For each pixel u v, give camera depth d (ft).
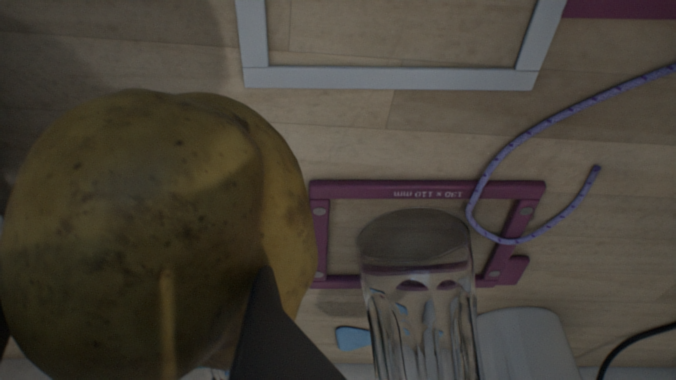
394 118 1.087
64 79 0.989
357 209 1.313
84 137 0.354
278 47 0.949
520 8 0.904
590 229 1.408
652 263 1.548
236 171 0.379
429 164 1.196
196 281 0.374
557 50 0.971
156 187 0.344
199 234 0.359
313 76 0.987
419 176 1.226
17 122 1.066
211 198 0.361
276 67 0.973
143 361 0.369
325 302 1.670
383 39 0.943
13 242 0.351
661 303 1.740
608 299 1.709
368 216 1.336
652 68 1.009
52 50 0.940
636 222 1.389
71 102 1.031
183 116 0.370
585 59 0.988
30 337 0.359
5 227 0.362
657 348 2.019
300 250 0.470
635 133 1.140
